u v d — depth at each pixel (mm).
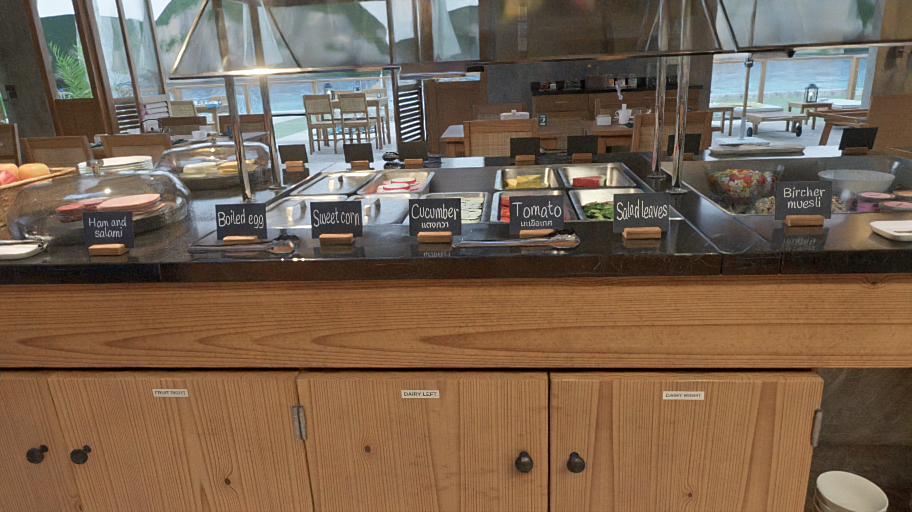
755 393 1043
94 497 1242
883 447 1608
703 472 1100
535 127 3264
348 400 1118
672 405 1063
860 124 3419
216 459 1185
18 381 1169
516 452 1121
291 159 2038
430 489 1163
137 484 1222
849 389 1578
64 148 3569
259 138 4376
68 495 1246
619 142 3655
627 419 1080
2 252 1120
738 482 1100
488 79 6031
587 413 1083
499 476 1141
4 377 1173
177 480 1210
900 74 5695
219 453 1180
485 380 1081
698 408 1061
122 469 1213
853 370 1561
